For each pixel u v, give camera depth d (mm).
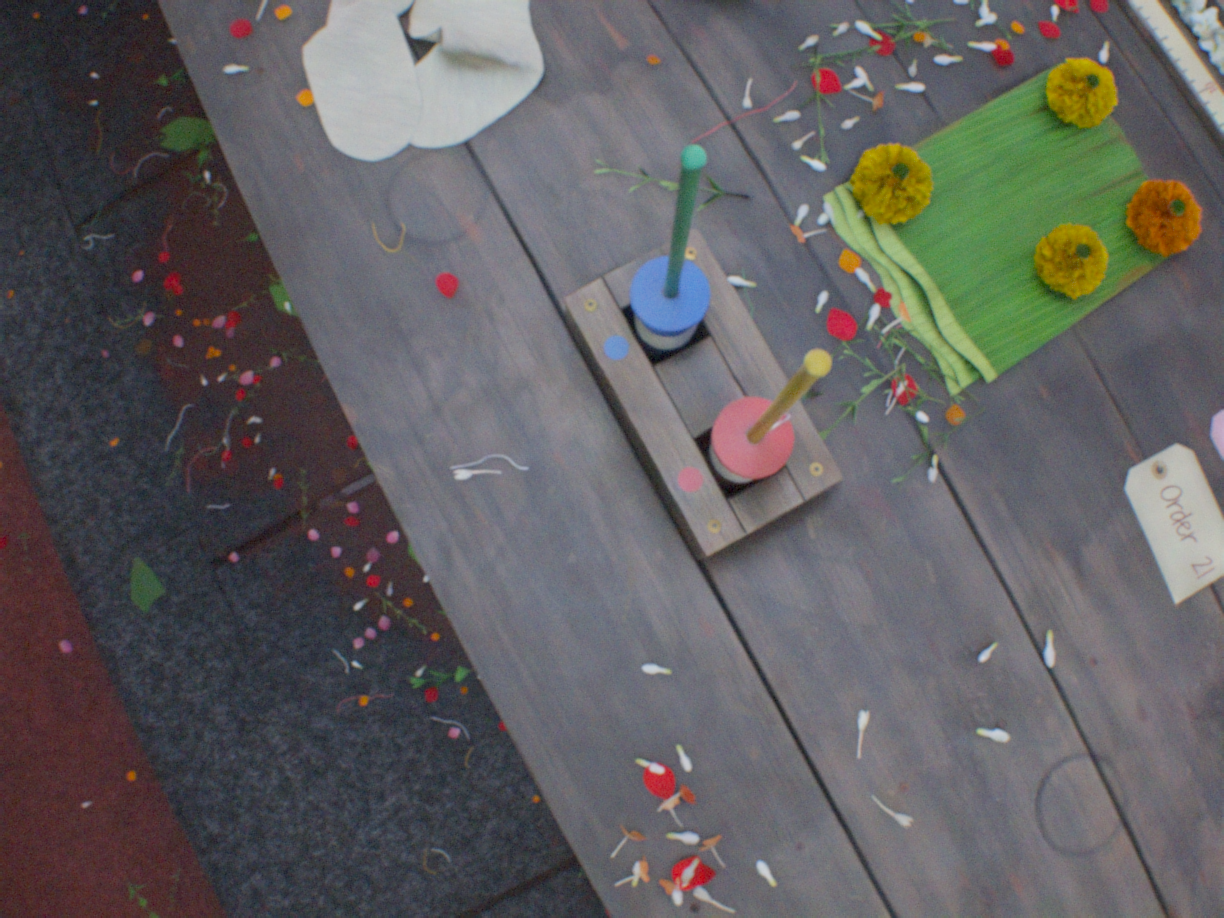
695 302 451
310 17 597
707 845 524
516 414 560
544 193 579
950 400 561
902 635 543
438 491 554
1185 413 560
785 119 582
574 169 581
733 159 582
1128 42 596
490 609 546
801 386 317
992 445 557
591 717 537
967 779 532
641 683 540
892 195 536
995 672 540
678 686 540
